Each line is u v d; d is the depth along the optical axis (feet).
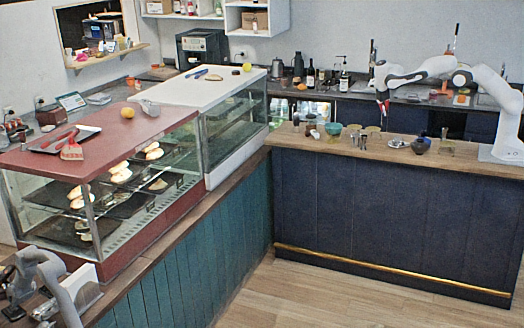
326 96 15.119
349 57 16.488
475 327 10.146
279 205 11.819
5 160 6.967
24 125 12.972
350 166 10.638
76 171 6.564
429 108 14.029
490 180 9.584
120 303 7.113
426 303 10.846
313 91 15.558
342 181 10.890
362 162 10.508
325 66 16.948
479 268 10.447
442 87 14.971
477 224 10.039
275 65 16.732
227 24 15.912
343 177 10.839
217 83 10.412
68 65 14.994
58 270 5.270
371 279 11.659
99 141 7.538
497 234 9.979
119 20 17.972
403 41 15.591
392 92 15.226
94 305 6.720
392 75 9.644
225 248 10.139
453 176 9.844
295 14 16.612
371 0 15.464
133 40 18.084
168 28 18.791
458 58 15.156
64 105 14.362
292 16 16.681
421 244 10.759
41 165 6.774
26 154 7.147
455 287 10.838
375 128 10.659
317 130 11.220
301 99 15.681
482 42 14.709
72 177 6.454
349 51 16.404
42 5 13.923
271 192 12.150
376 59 15.443
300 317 10.555
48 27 14.221
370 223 11.050
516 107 8.834
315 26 16.511
